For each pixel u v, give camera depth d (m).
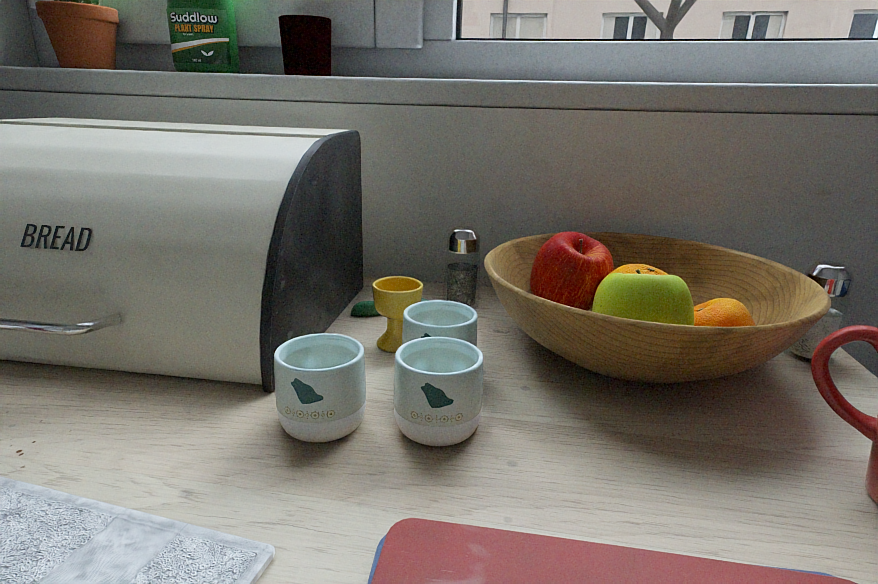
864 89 0.586
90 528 0.301
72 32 0.726
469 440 0.390
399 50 0.763
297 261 0.471
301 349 0.409
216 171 0.485
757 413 0.434
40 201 0.480
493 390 0.457
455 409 0.367
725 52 0.699
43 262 0.463
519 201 0.681
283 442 0.383
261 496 0.332
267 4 0.753
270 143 0.522
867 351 0.668
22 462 0.359
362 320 0.589
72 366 0.480
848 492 0.350
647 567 0.279
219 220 0.455
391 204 0.710
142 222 0.462
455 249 0.603
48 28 0.730
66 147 0.523
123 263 0.454
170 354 0.452
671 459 0.376
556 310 0.413
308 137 0.554
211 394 0.441
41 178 0.494
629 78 0.726
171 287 0.446
